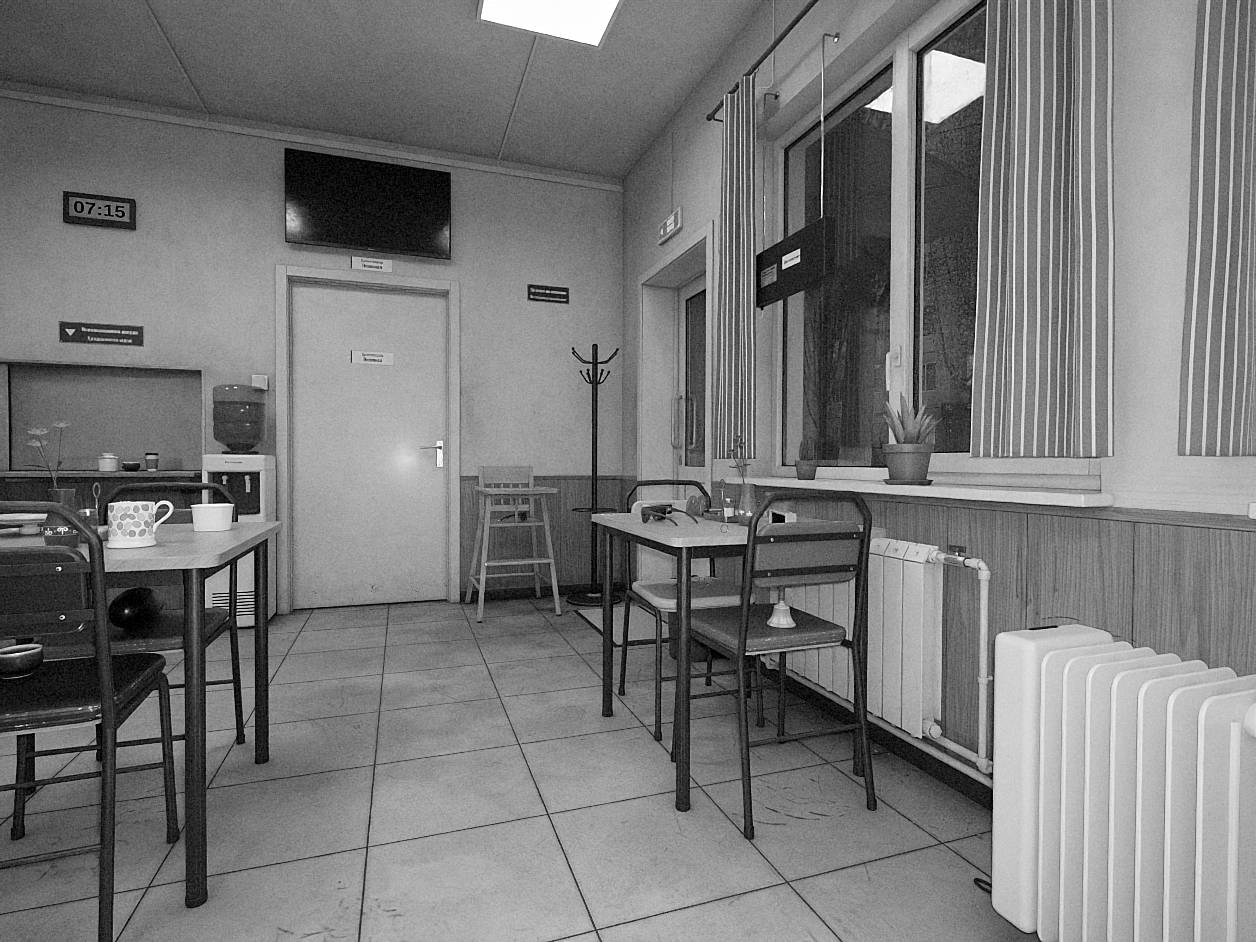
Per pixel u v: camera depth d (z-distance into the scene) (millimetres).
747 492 1976
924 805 1767
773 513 1914
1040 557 1607
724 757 2050
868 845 1581
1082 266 1370
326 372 4082
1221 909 933
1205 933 922
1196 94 1190
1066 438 1495
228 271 3826
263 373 3896
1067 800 1107
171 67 3340
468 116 3802
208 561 1318
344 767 1972
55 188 3543
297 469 4035
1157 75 1362
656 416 4310
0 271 3469
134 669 1429
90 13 2939
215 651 3165
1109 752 1082
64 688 1308
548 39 3106
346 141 4030
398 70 3358
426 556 4303
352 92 3560
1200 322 1197
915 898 1389
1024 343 1492
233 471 3552
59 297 3557
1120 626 1428
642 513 2031
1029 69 1484
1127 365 1419
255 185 3866
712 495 3304
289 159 3858
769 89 2797
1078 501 1421
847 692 2124
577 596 4377
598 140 4080
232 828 1643
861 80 2427
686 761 1730
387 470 4213
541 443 4476
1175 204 1330
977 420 1645
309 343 4046
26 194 3501
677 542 1673
